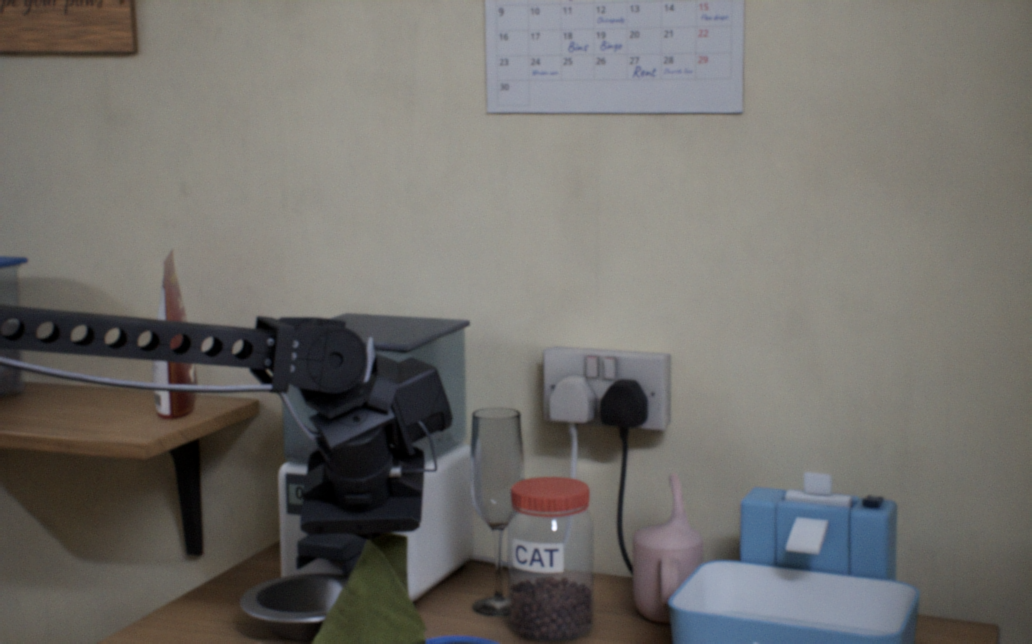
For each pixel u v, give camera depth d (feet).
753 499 5.269
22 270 6.810
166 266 6.086
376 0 5.987
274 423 6.458
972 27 5.196
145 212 6.532
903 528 5.539
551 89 5.764
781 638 4.733
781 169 5.501
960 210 5.298
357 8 6.022
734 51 5.488
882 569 5.123
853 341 5.501
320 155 6.183
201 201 6.422
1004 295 5.288
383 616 5.022
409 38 5.960
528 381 5.996
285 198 6.273
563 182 5.815
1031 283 5.251
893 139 5.343
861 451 5.552
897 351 5.449
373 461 4.705
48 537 6.982
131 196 6.545
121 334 4.426
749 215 5.570
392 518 4.783
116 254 6.618
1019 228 5.238
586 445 5.946
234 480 6.575
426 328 5.712
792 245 5.528
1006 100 5.192
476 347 6.057
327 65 6.109
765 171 5.524
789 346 5.589
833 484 5.608
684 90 5.577
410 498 4.875
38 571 7.031
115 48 6.410
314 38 6.112
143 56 6.415
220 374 6.519
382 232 6.133
